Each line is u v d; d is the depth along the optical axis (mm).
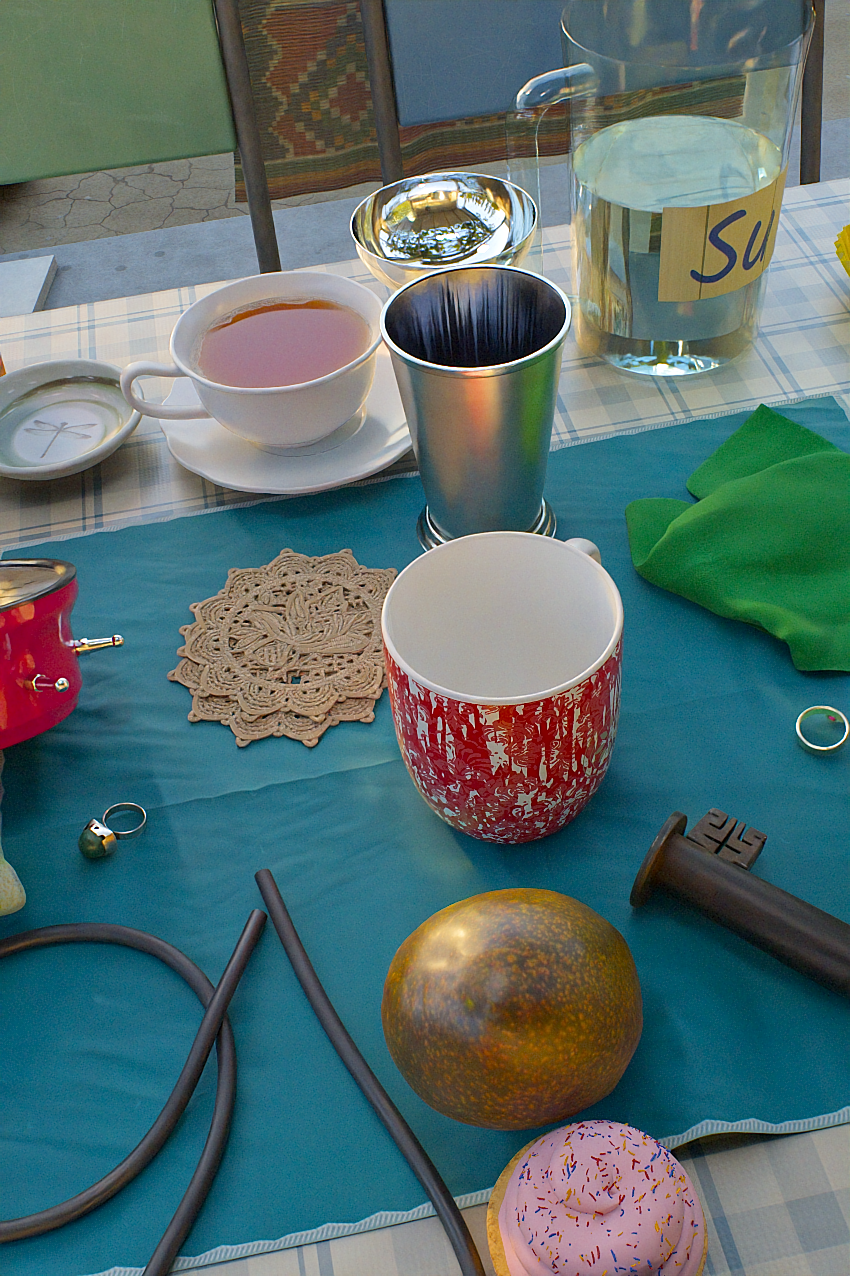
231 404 650
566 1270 365
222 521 663
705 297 676
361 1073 451
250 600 618
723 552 596
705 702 561
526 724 454
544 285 581
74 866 526
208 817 538
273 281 703
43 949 501
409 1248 418
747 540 602
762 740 545
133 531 663
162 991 485
